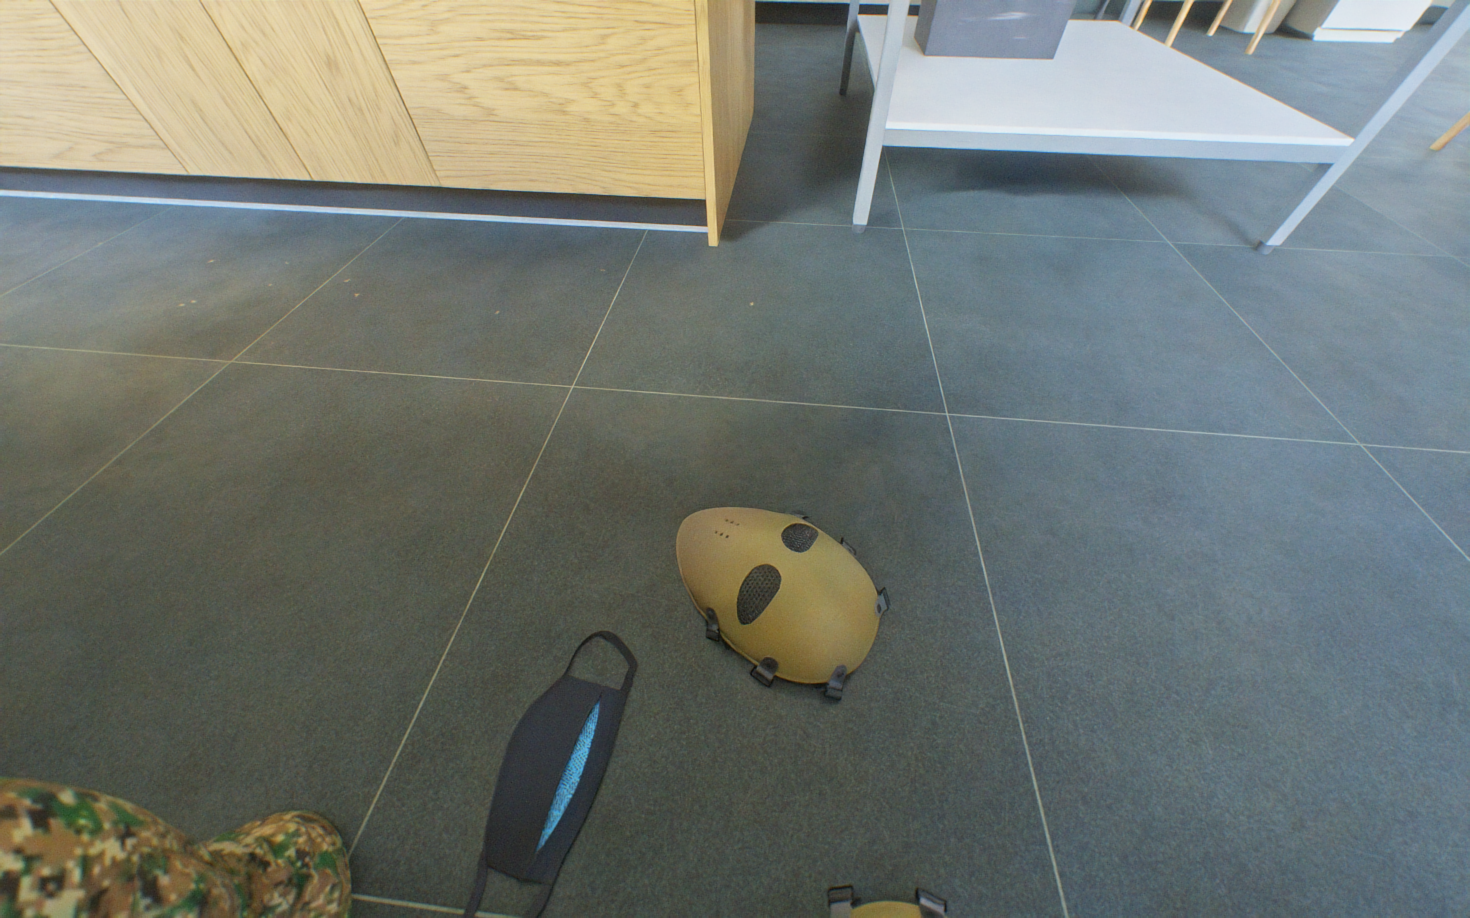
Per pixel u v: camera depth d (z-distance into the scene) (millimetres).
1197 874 413
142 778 453
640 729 481
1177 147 954
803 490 667
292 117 984
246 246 1092
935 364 840
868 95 1849
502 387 798
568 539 617
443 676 512
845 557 549
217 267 1034
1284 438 733
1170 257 1077
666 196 1028
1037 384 808
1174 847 424
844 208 1227
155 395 782
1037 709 494
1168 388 803
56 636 537
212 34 890
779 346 870
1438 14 2795
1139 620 553
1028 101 1061
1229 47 2388
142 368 824
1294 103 1807
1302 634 544
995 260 1066
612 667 518
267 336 882
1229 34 2582
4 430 732
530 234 1133
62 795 265
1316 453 714
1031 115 1000
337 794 446
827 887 407
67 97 998
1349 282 1014
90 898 244
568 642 535
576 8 810
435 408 766
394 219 1179
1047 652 530
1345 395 794
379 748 470
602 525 630
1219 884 409
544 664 520
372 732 478
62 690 501
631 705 495
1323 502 658
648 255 1073
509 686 506
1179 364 842
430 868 413
